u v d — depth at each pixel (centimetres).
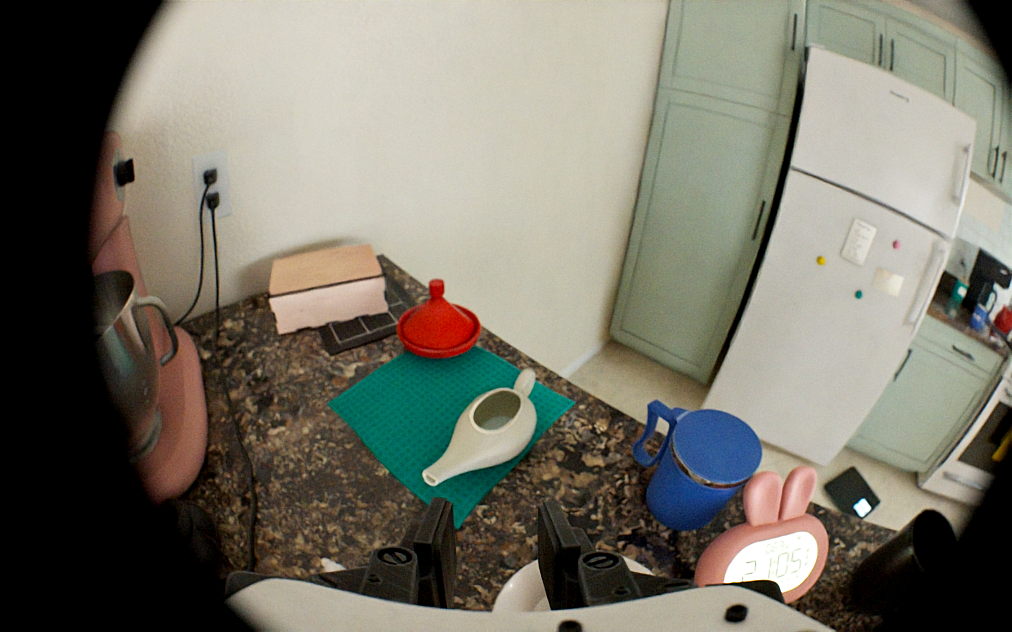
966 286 99.7
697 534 27.0
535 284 126.9
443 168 79.0
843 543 22.3
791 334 124.2
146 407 13.5
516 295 120.0
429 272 86.5
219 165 37.0
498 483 31.1
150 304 16.6
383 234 71.9
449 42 65.8
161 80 21.5
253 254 47.8
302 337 43.3
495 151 90.1
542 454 35.4
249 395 30.7
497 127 87.4
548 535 8.6
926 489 91.9
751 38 115.9
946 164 69.2
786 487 22.7
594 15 98.2
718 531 27.2
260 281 50.3
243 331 39.9
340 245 63.8
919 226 82.6
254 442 25.5
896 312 94.0
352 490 25.9
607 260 168.0
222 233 41.2
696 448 26.2
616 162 142.9
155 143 24.7
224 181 38.7
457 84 72.5
